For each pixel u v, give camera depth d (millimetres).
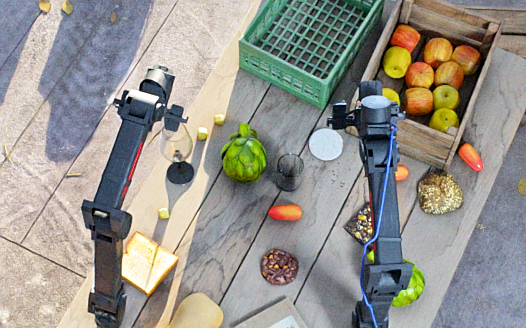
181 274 2425
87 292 2403
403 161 2567
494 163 2568
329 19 2753
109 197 2026
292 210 2459
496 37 2534
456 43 2697
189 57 3607
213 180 2536
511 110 2636
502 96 2654
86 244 3289
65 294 3214
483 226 3336
